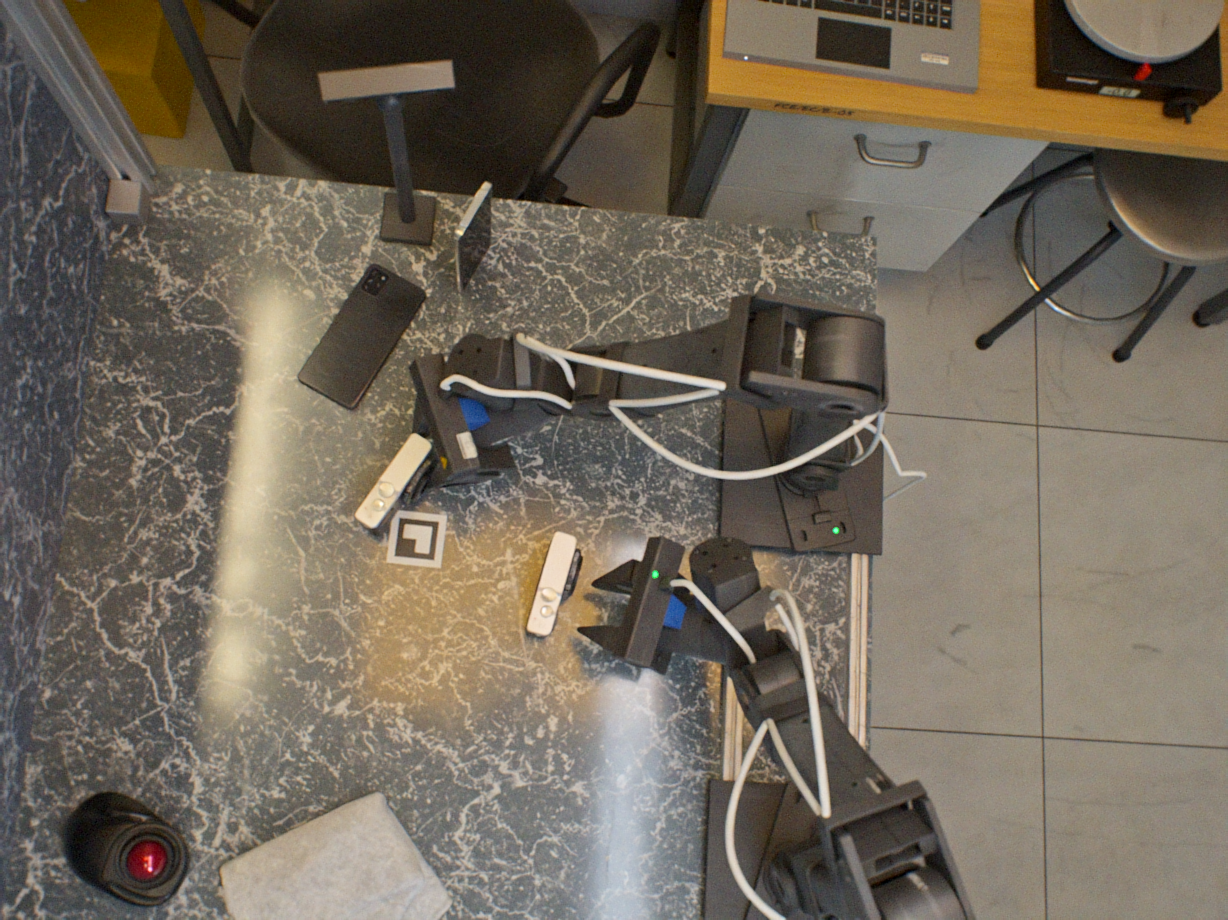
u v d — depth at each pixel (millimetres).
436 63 1095
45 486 1231
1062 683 2213
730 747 1304
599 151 2330
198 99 2260
